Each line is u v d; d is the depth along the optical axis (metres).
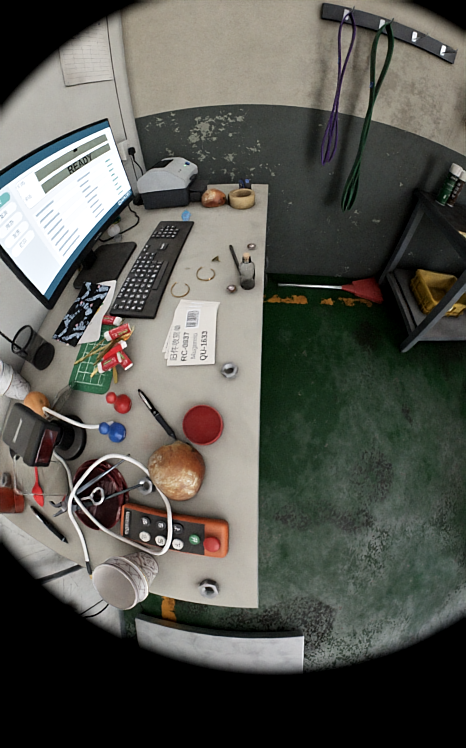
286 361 1.284
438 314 0.988
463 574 0.502
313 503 0.859
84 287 0.541
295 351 1.323
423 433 1.049
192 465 0.301
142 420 0.373
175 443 0.330
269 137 0.885
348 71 0.581
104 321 0.477
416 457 0.973
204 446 0.360
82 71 0.297
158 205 0.795
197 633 0.365
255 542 0.268
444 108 0.617
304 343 1.357
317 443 1.031
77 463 0.298
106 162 0.477
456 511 0.758
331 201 1.184
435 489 0.856
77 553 0.189
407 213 1.195
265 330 1.393
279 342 1.351
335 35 0.441
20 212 0.246
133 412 0.379
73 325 0.474
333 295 1.591
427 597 0.470
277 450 1.005
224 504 0.304
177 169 0.729
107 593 0.122
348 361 1.302
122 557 0.174
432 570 0.572
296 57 0.548
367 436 1.052
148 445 0.347
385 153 0.904
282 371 1.248
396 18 0.307
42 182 0.280
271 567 0.665
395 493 0.869
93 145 0.400
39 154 0.243
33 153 0.227
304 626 0.456
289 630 0.442
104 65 0.365
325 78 0.624
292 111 0.772
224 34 0.444
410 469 0.937
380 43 0.435
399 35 0.370
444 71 0.455
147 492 0.286
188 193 0.793
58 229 0.365
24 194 0.243
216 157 0.962
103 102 0.478
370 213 1.230
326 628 0.441
